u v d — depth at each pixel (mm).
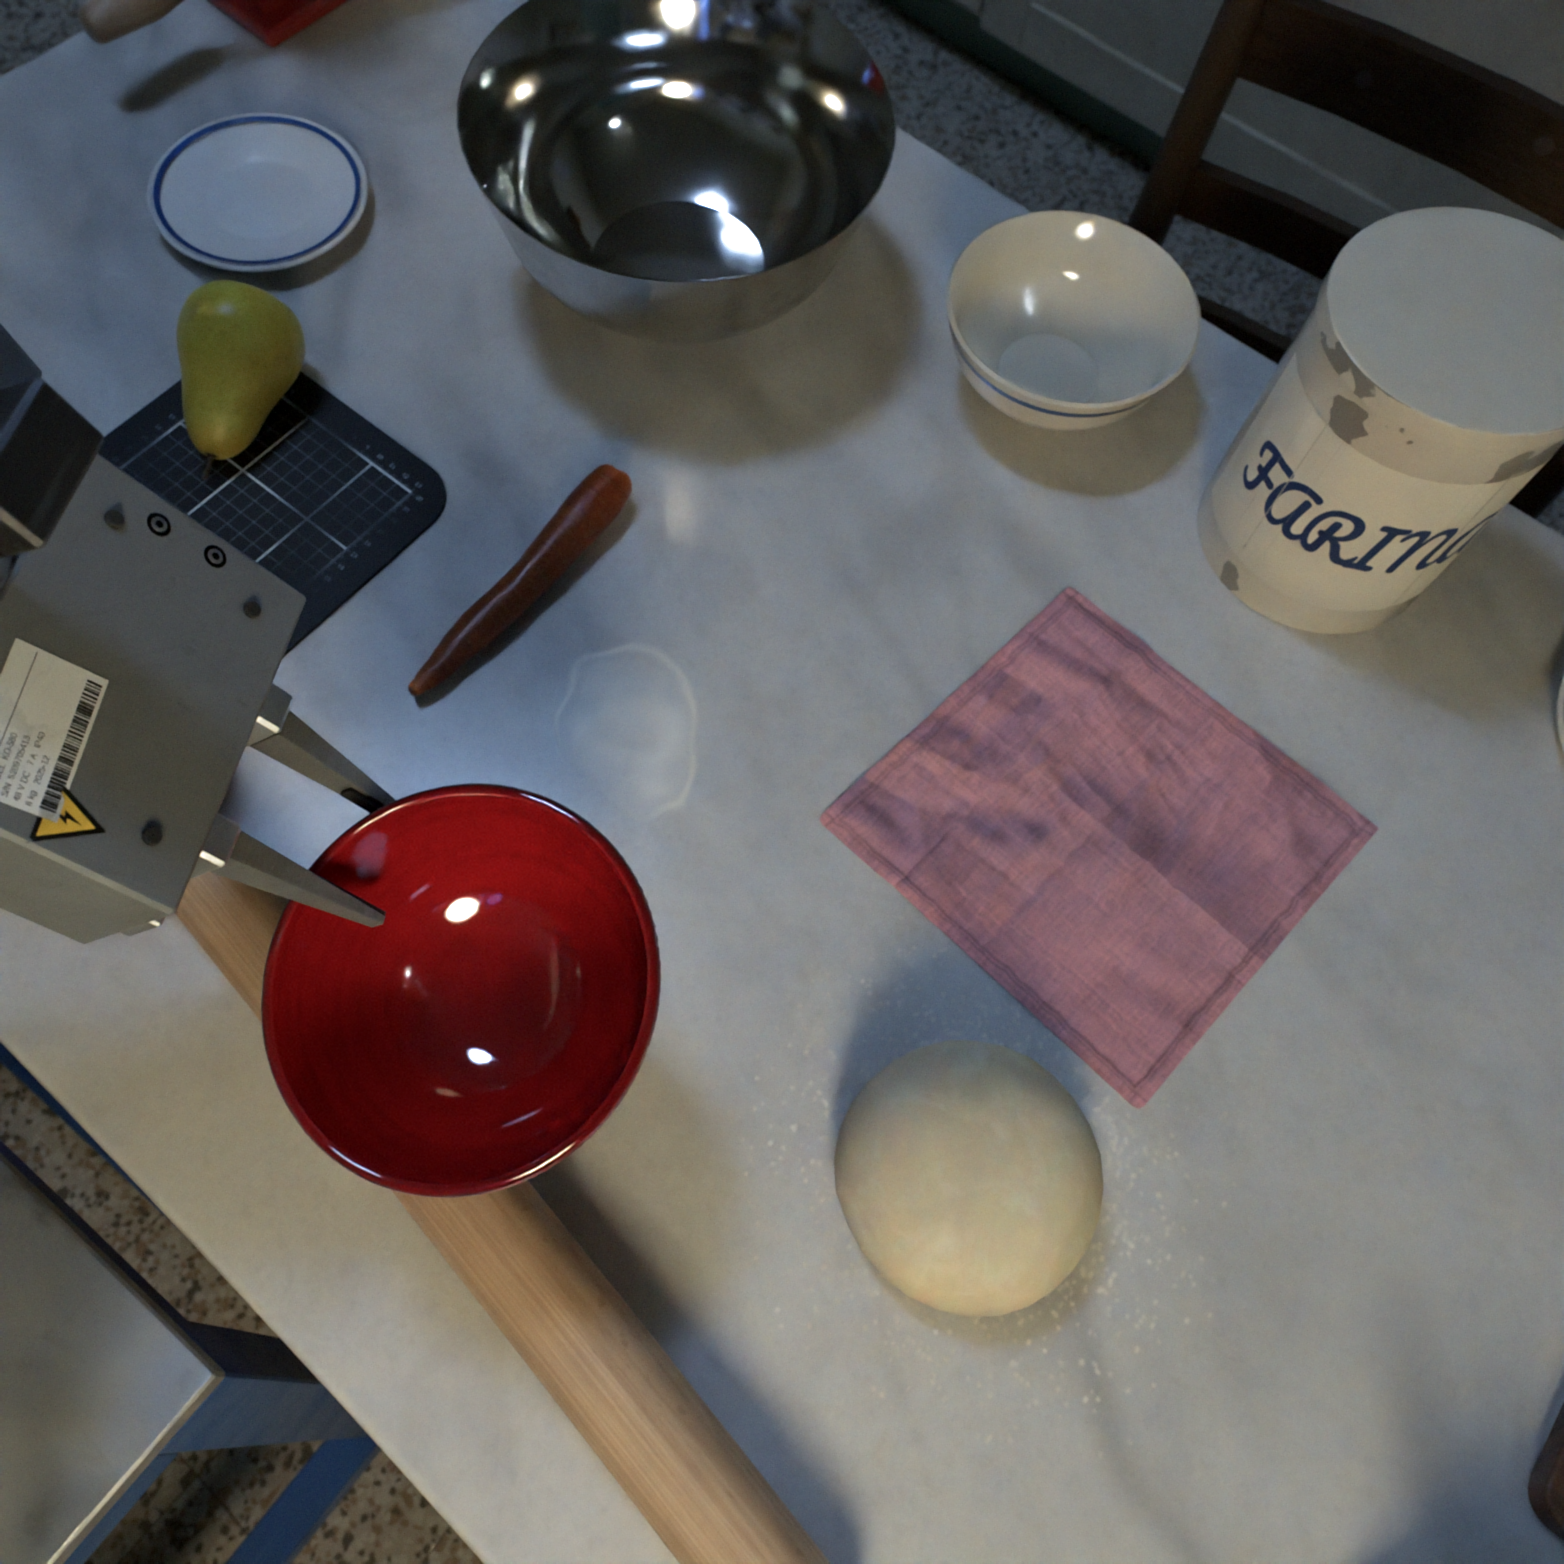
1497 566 785
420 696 716
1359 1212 626
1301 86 912
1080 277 828
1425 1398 594
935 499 788
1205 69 925
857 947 668
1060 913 679
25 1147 1363
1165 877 689
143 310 819
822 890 680
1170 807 708
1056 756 717
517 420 798
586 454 790
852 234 747
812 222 833
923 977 663
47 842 410
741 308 736
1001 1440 578
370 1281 593
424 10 944
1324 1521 573
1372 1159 636
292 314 761
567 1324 548
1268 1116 642
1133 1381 590
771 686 729
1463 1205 630
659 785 700
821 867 685
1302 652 754
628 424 801
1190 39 1805
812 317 844
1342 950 680
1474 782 724
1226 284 1944
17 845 406
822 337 837
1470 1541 573
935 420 813
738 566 761
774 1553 520
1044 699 732
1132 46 1865
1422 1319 608
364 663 723
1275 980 671
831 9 2156
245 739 470
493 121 785
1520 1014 670
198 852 446
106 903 434
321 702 712
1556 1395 598
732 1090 635
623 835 687
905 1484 569
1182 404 827
